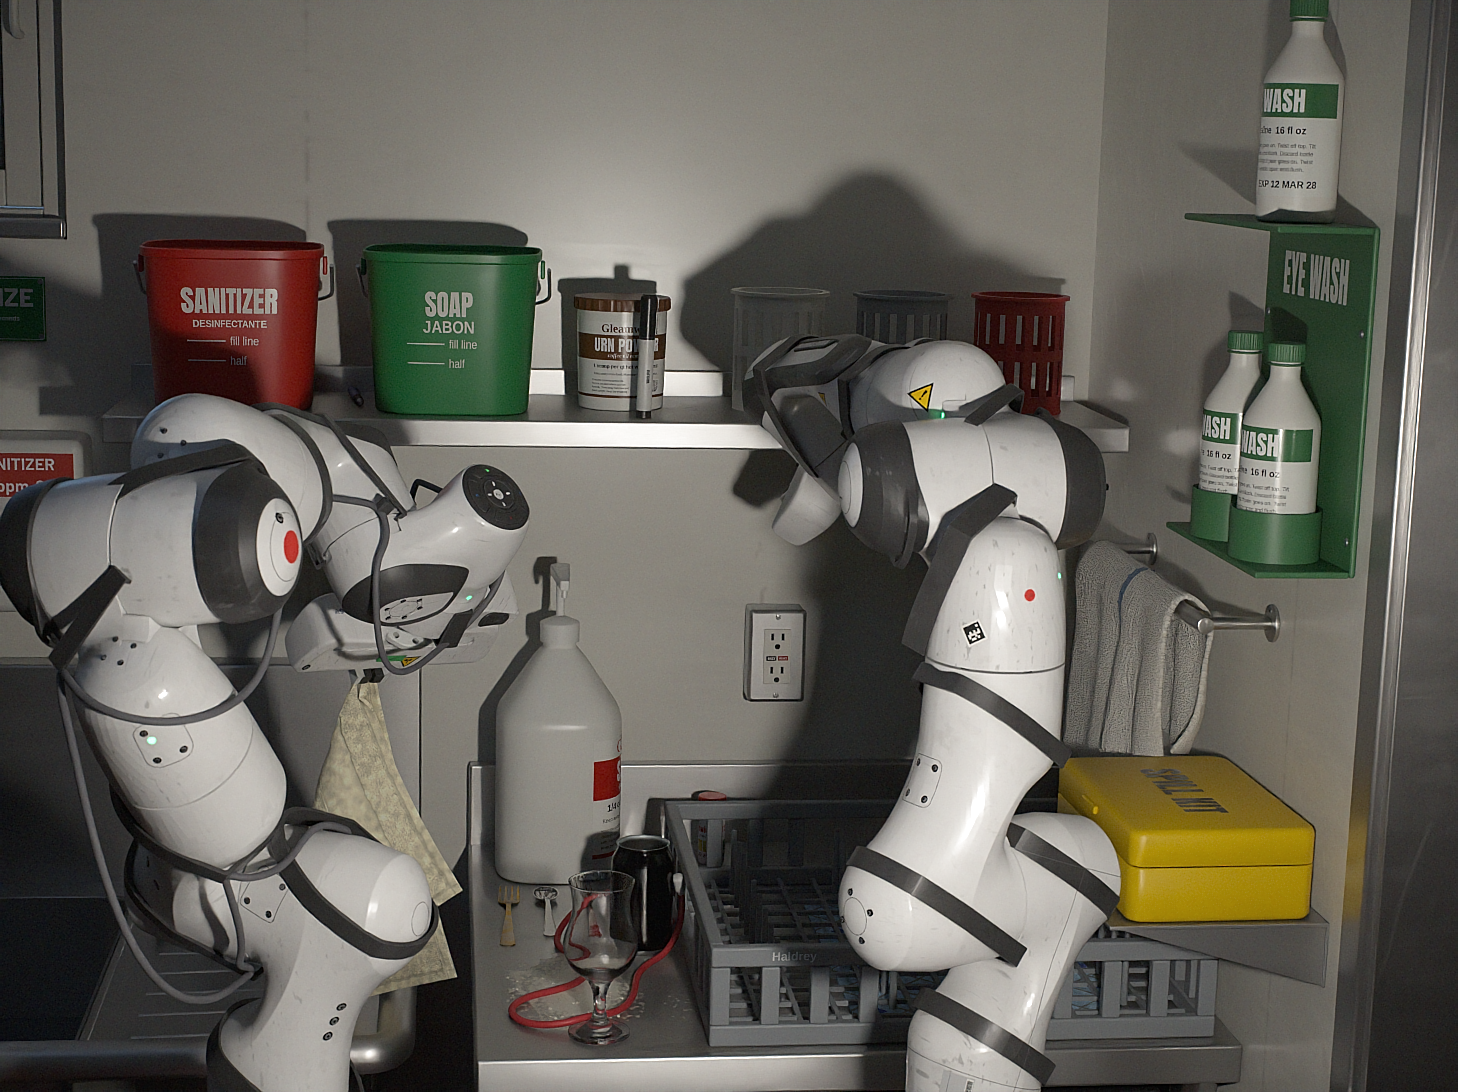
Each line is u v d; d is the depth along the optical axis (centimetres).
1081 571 257.0
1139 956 232.1
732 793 292.6
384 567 201.7
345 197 276.5
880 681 294.8
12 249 273.2
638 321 265.8
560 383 282.0
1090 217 287.3
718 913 264.9
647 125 279.1
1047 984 190.8
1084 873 190.6
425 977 236.2
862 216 284.0
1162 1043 232.7
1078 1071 231.3
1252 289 232.0
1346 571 205.9
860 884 185.1
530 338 262.3
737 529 289.2
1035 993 190.7
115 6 269.7
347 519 203.4
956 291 287.0
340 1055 186.7
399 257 255.1
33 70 274.8
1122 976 239.6
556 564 276.5
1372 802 198.4
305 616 218.0
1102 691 249.4
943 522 187.5
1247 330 220.3
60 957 279.1
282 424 182.1
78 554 164.5
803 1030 229.3
